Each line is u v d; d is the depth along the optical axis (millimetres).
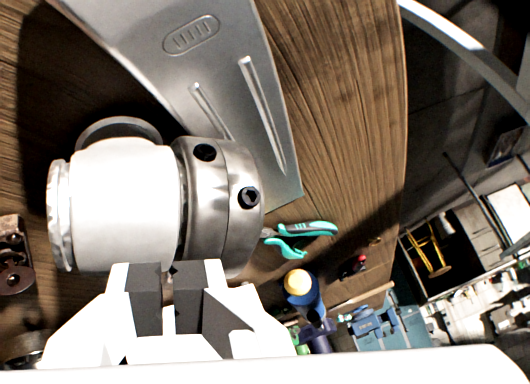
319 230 298
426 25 163
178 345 395
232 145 109
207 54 70
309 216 291
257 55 75
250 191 107
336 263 481
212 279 76
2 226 141
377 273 647
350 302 860
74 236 100
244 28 60
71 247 108
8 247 156
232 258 126
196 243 114
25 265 182
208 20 54
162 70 73
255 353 59
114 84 94
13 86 71
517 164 1394
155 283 74
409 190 1805
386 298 2944
